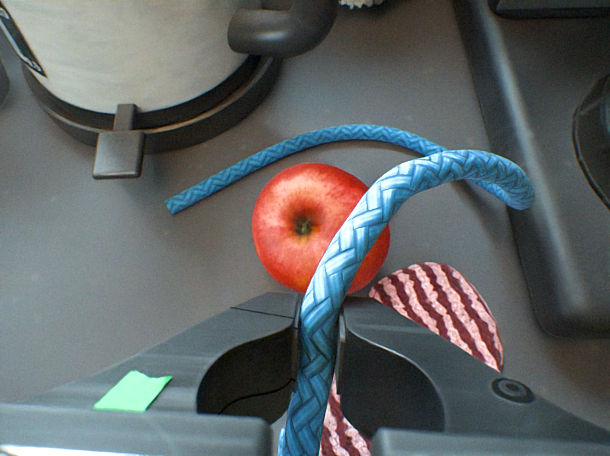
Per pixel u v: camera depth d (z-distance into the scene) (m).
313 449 0.100
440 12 0.322
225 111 0.258
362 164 0.260
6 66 0.308
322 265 0.100
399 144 0.262
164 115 0.247
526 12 0.249
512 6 0.244
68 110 0.255
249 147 0.268
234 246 0.237
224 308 0.220
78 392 0.060
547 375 0.201
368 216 0.102
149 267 0.232
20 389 0.205
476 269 0.226
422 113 0.277
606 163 0.204
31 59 0.222
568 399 0.196
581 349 0.206
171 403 0.059
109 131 0.248
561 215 0.196
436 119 0.274
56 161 0.267
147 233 0.242
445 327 0.205
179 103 0.244
